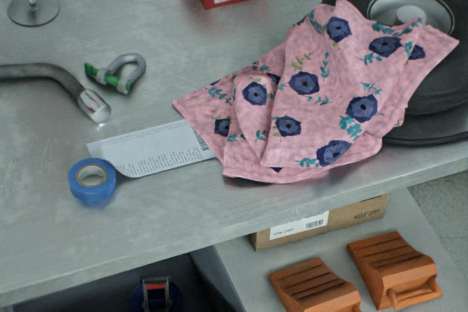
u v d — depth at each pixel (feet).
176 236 3.663
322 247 6.432
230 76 4.191
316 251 6.409
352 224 6.535
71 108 4.042
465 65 3.963
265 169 3.866
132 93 4.115
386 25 4.052
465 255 7.355
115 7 4.450
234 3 4.514
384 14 4.285
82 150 3.902
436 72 3.925
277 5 4.522
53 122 3.987
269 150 3.773
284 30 4.417
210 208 3.755
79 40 4.300
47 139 3.928
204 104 4.078
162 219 3.709
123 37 4.328
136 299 5.953
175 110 4.068
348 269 6.334
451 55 3.964
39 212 3.697
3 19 4.357
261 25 4.429
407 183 3.978
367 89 3.854
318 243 6.451
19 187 3.766
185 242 3.675
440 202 7.665
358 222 6.542
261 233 6.215
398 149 4.002
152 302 5.865
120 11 4.434
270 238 6.301
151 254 3.649
